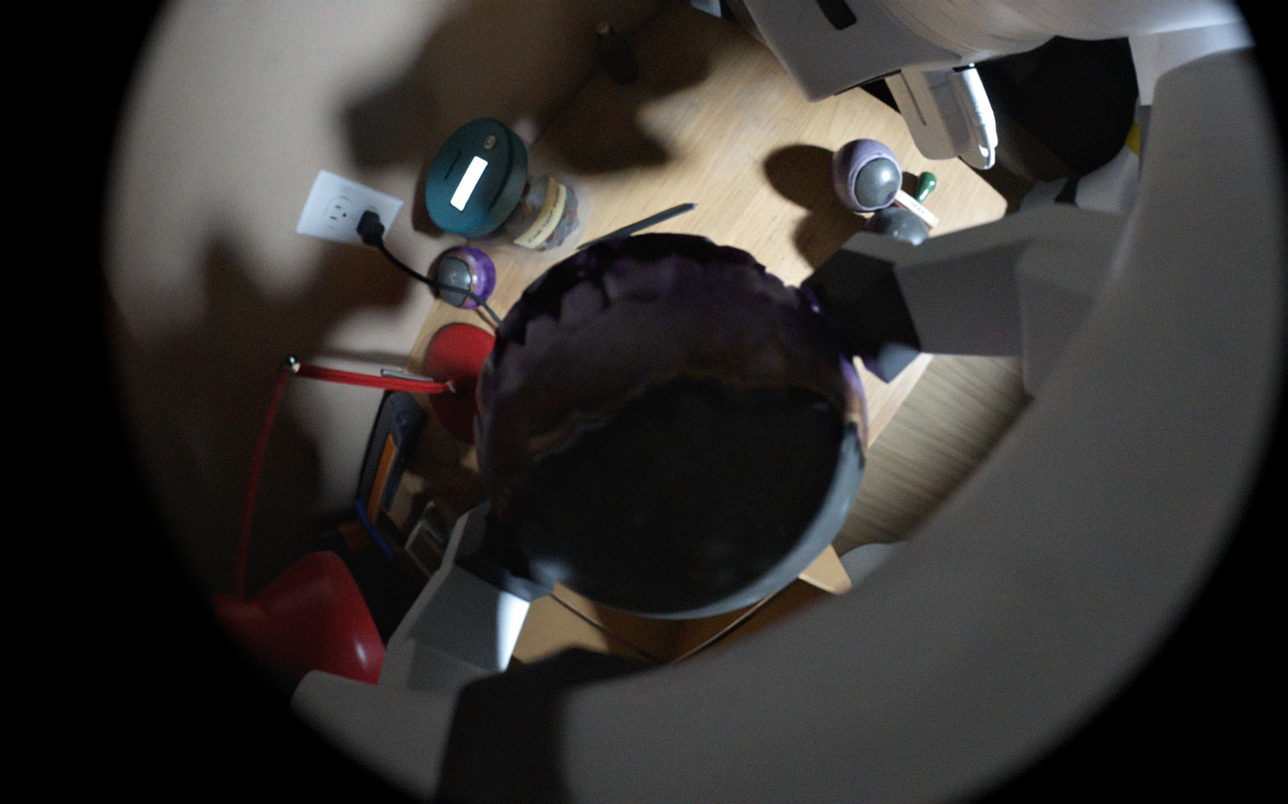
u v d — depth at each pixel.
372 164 0.246
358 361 0.339
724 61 0.419
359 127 0.211
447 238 0.401
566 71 0.401
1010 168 0.491
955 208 0.358
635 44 0.441
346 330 0.302
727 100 0.410
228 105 0.080
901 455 0.465
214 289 0.114
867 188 0.308
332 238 0.235
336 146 0.199
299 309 0.225
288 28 0.098
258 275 0.164
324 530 0.329
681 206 0.392
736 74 0.414
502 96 0.344
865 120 0.385
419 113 0.264
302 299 0.226
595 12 0.365
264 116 0.117
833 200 0.379
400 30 0.190
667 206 0.403
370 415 0.397
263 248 0.162
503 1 0.257
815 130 0.392
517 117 0.386
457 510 0.391
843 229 0.374
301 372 0.181
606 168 0.419
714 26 0.429
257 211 0.144
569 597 0.245
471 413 0.383
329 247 0.239
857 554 0.436
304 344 0.243
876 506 0.458
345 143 0.206
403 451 0.405
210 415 0.110
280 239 0.178
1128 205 0.241
